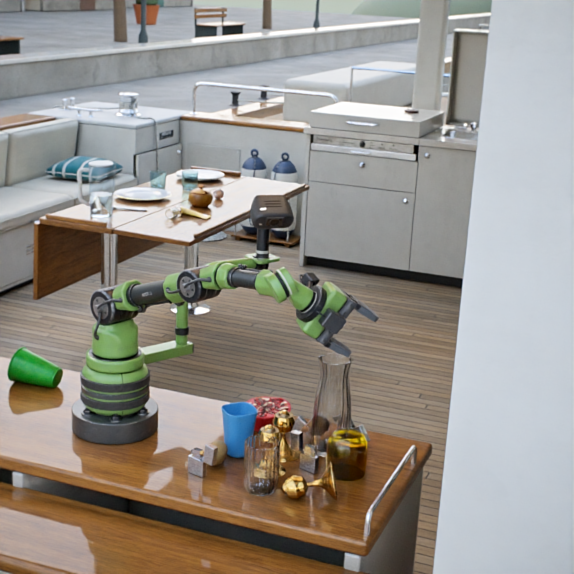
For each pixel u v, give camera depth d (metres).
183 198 5.058
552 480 1.517
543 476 1.521
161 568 1.802
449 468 1.572
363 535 1.825
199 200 4.861
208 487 1.967
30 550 1.838
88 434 2.125
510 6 1.369
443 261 6.260
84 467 2.022
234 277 1.862
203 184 5.408
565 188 1.404
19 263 5.809
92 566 1.798
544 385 1.485
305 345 5.217
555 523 1.533
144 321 5.453
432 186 6.166
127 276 6.223
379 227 6.353
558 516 1.528
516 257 1.452
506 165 1.424
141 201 4.948
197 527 2.446
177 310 2.273
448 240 6.216
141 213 4.712
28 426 2.187
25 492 2.037
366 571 1.869
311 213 6.492
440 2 6.603
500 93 1.402
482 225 1.458
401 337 5.401
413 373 4.917
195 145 7.348
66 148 6.839
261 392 4.609
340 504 1.928
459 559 1.606
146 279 6.182
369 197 6.326
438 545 1.613
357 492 1.976
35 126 6.528
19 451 2.074
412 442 2.200
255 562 1.835
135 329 2.138
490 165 1.432
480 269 1.475
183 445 2.135
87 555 1.831
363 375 4.863
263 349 5.134
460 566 1.608
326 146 6.343
